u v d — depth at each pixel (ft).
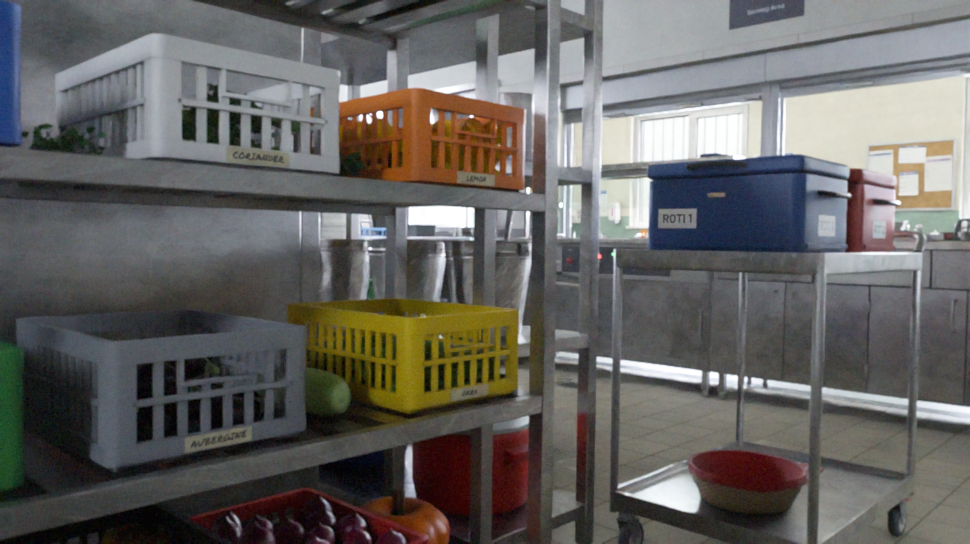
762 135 15.723
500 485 6.429
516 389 5.033
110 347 3.190
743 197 6.126
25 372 3.952
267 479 6.525
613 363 6.840
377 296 7.261
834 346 12.563
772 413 13.025
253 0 5.090
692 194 6.436
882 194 7.180
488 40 5.695
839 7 14.108
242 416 3.680
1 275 5.047
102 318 4.360
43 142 3.345
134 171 3.084
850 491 7.151
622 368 17.562
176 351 3.375
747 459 7.283
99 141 3.763
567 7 18.433
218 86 3.626
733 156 14.613
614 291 6.822
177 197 4.782
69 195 4.334
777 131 15.506
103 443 3.222
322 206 5.556
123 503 3.098
